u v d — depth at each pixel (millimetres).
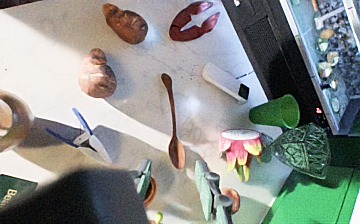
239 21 1719
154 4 399
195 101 431
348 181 477
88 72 276
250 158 409
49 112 283
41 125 276
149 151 360
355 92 1907
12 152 256
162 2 411
